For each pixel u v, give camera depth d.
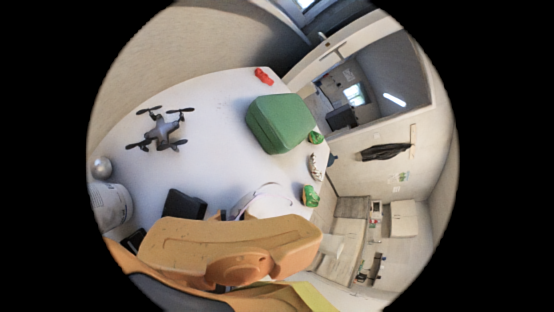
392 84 0.983
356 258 0.833
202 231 0.070
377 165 1.071
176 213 0.092
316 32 0.319
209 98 0.173
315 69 0.417
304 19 0.208
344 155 1.374
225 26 0.122
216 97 0.184
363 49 1.103
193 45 0.124
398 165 0.796
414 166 0.574
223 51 0.231
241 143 0.204
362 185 1.499
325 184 1.888
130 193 0.054
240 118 0.214
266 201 0.210
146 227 0.058
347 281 0.583
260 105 0.164
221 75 0.199
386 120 0.658
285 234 0.093
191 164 0.137
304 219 0.117
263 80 0.281
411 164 0.610
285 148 0.188
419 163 0.488
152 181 0.088
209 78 0.176
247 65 0.426
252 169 0.207
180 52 0.113
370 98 2.932
